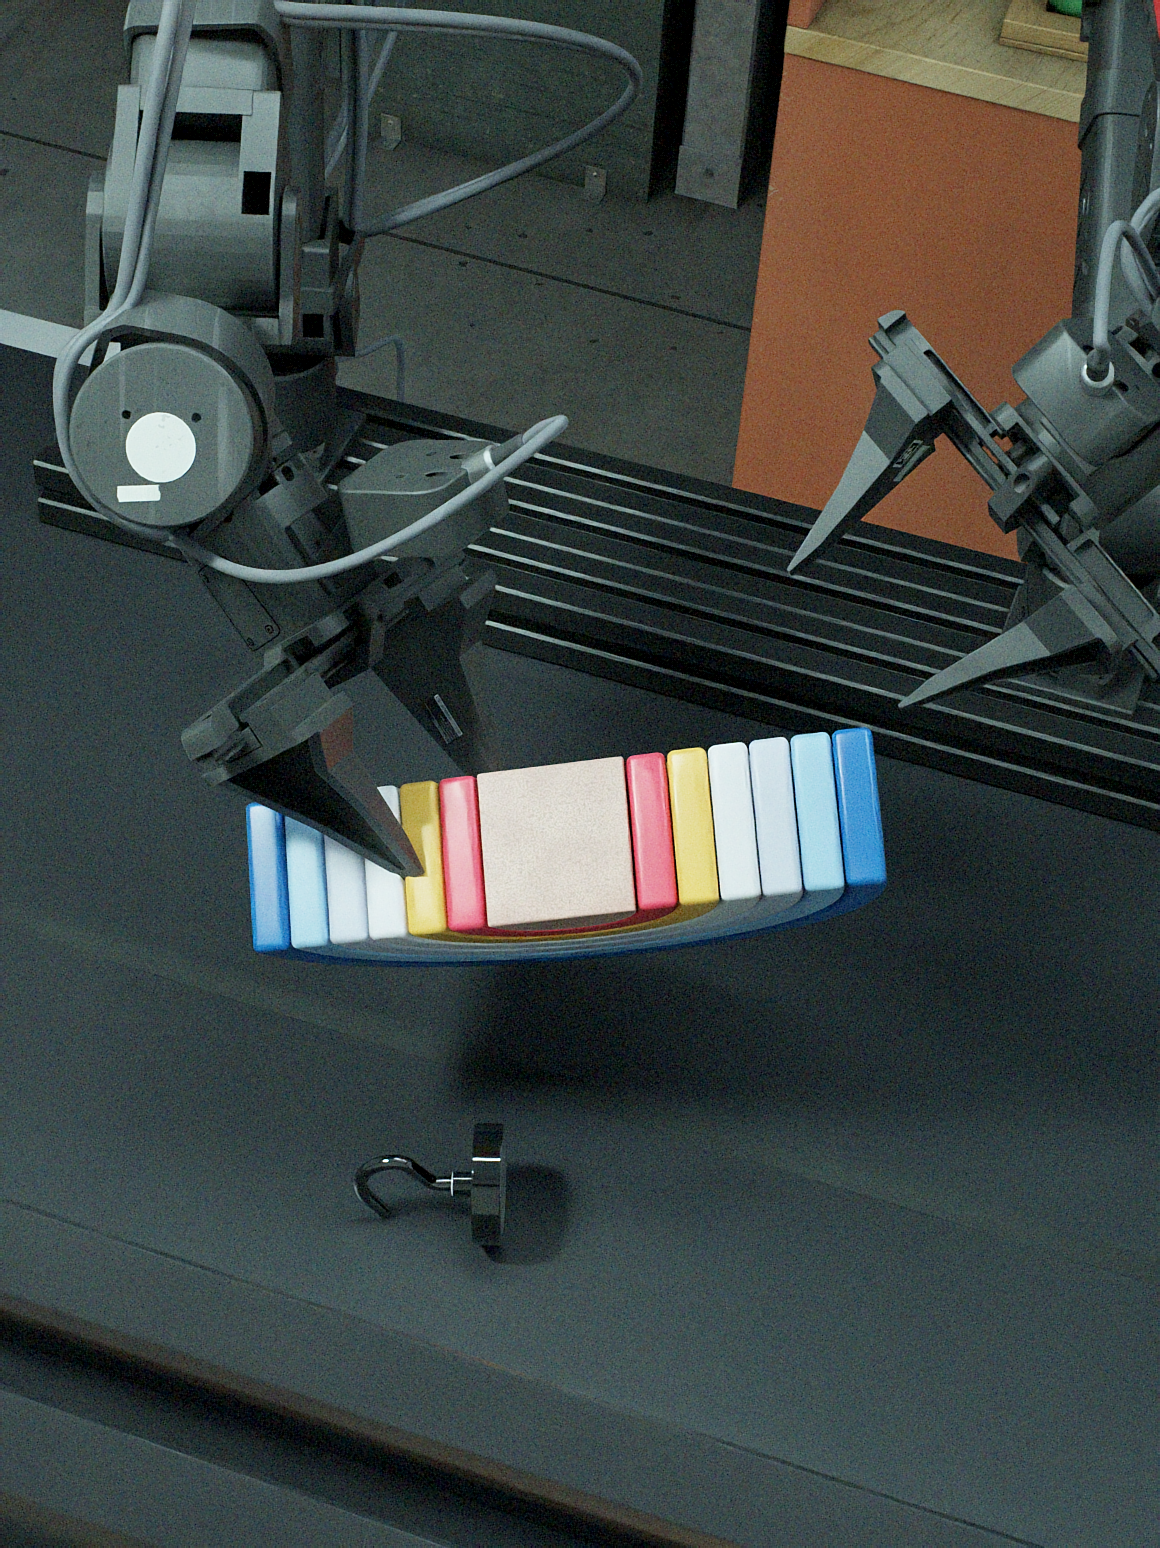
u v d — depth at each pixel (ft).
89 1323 1.057
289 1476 1.045
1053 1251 3.405
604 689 4.124
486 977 3.690
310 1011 3.629
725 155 10.431
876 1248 3.396
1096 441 2.872
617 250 10.313
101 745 3.979
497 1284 3.327
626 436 9.466
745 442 6.907
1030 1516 3.131
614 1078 3.573
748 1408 3.217
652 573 4.133
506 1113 3.521
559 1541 1.030
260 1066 3.557
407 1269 3.336
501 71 10.392
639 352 9.836
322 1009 3.632
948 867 3.887
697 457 9.400
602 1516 1.012
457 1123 3.505
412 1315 3.288
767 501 4.270
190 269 2.997
